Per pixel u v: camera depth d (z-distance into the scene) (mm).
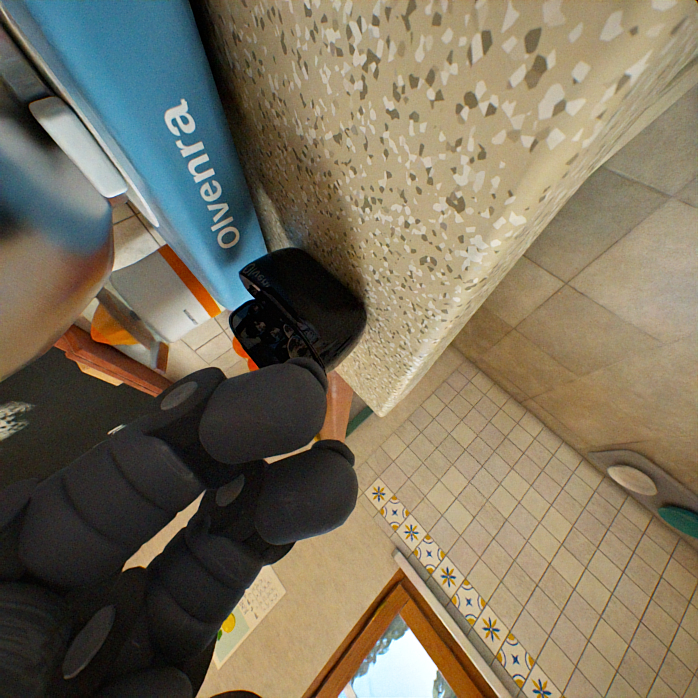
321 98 73
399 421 1419
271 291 124
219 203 117
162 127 89
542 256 930
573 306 954
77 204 127
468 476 1308
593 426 1201
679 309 763
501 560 1177
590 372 1057
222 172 110
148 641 54
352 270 115
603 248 798
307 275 126
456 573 1154
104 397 687
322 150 85
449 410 1439
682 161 617
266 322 157
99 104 80
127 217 463
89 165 118
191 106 90
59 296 132
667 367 866
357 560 1172
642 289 792
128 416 795
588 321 948
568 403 1224
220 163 107
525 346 1209
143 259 430
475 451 1356
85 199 132
